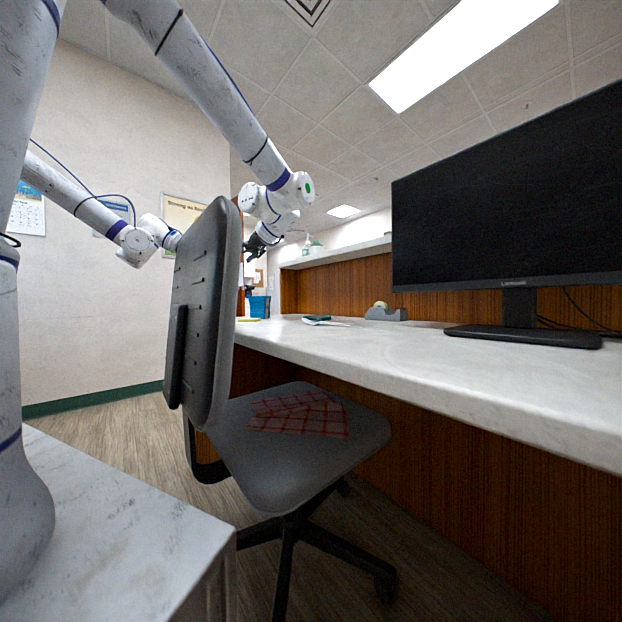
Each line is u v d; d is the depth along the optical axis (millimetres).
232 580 240
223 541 231
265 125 2600
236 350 1208
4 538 194
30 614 178
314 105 2342
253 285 5657
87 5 1536
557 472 578
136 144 2012
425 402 223
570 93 2240
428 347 377
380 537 791
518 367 261
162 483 1039
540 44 1805
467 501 733
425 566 703
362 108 2386
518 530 638
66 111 1742
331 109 2394
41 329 1671
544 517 598
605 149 372
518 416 170
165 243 979
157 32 390
